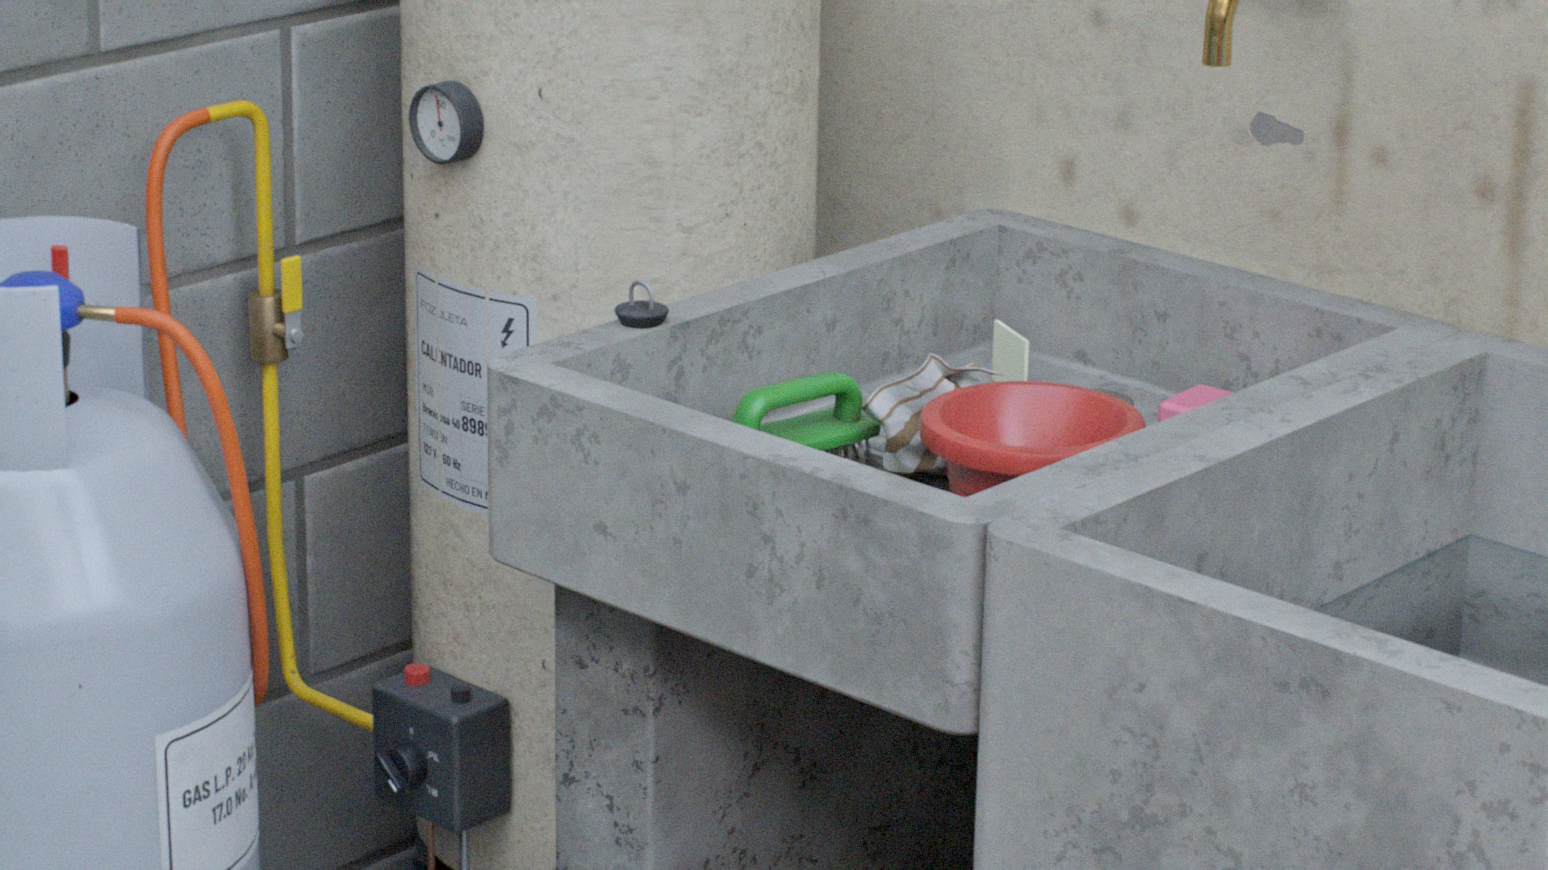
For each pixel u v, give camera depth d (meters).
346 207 3.164
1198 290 2.907
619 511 2.588
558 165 2.838
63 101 2.899
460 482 2.977
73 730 2.648
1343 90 2.811
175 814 2.714
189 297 3.052
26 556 2.621
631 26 2.797
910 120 3.134
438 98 2.854
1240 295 2.878
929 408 2.647
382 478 3.278
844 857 2.942
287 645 3.147
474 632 3.015
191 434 3.092
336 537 3.252
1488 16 2.702
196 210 3.033
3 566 2.620
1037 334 3.038
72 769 2.658
